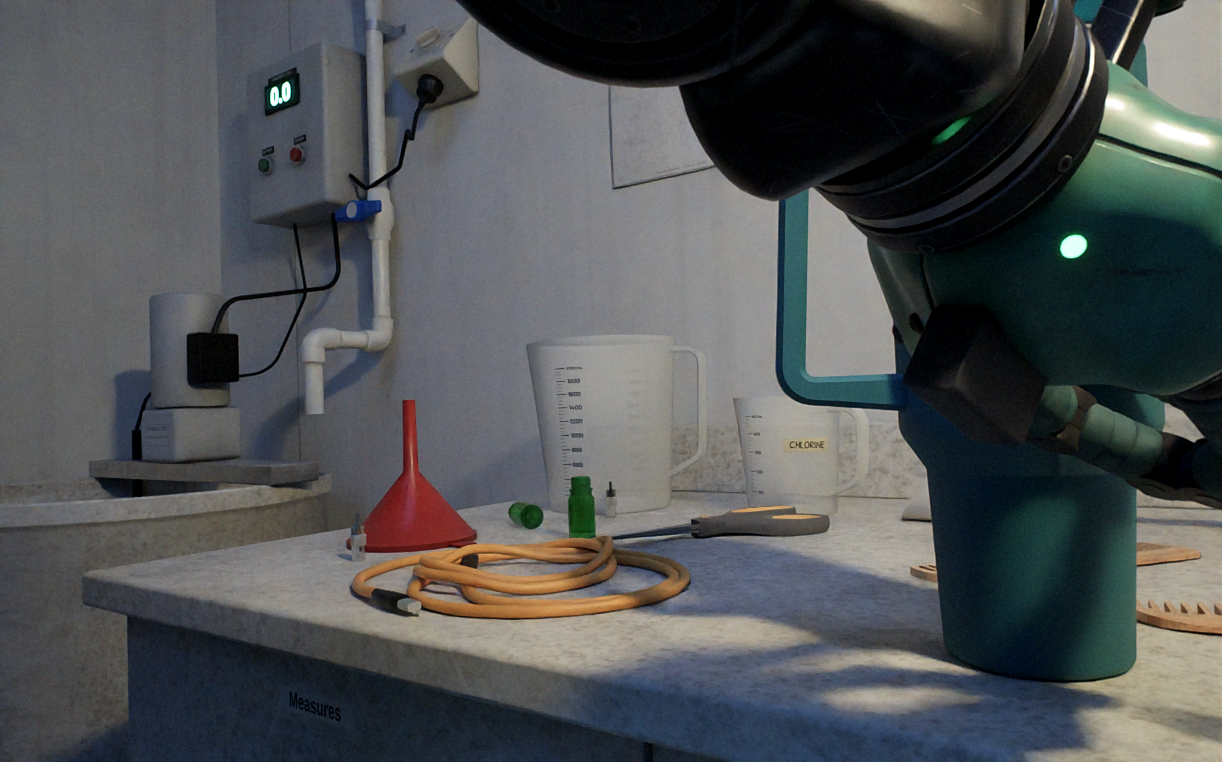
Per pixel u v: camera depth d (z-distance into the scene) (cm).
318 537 75.4
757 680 32.9
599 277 113.2
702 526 66.8
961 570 33.3
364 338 129.3
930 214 17.1
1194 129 16.8
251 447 161.2
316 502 118.4
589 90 114.4
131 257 154.3
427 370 132.7
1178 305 17.2
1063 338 18.5
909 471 87.0
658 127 107.5
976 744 26.3
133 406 153.3
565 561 58.4
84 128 149.0
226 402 124.7
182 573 60.2
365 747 47.8
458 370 128.7
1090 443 25.9
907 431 34.7
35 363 141.1
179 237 161.6
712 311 103.1
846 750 28.4
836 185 17.5
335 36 146.9
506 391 122.9
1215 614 39.5
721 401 102.3
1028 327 18.6
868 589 47.5
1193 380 18.0
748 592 47.9
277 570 60.0
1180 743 25.7
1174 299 17.2
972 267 18.2
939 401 19.4
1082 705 29.0
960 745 26.4
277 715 52.8
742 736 30.7
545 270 118.7
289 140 138.3
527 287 120.7
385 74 139.1
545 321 118.6
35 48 143.5
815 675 33.2
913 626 39.6
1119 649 31.5
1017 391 19.6
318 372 122.5
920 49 13.7
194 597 53.0
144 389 154.9
